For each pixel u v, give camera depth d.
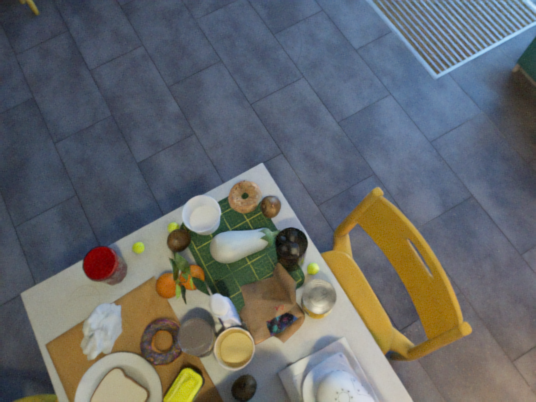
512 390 1.678
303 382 0.977
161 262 1.147
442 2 2.327
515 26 2.252
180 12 2.396
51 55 2.338
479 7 2.305
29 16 2.439
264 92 2.193
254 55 2.273
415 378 1.709
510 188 1.957
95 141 2.143
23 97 2.254
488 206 1.933
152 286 1.124
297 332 1.070
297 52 2.267
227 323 1.000
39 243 1.976
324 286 1.005
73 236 1.979
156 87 2.235
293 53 2.266
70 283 1.139
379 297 1.821
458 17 2.290
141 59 2.300
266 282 1.103
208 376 1.045
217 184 2.033
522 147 2.022
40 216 2.021
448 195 1.959
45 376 1.778
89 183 2.067
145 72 2.270
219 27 2.348
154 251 1.158
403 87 2.163
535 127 2.054
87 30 2.385
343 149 2.063
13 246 1.977
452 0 2.329
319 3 2.371
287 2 2.384
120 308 1.103
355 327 1.067
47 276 1.921
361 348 1.050
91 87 2.254
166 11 2.404
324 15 2.341
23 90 2.269
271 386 1.031
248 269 1.126
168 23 2.374
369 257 1.881
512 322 1.762
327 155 2.056
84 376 1.041
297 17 2.345
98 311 1.085
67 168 2.100
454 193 1.961
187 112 2.174
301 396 1.005
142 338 1.052
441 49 2.225
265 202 1.139
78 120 2.190
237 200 1.166
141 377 1.041
